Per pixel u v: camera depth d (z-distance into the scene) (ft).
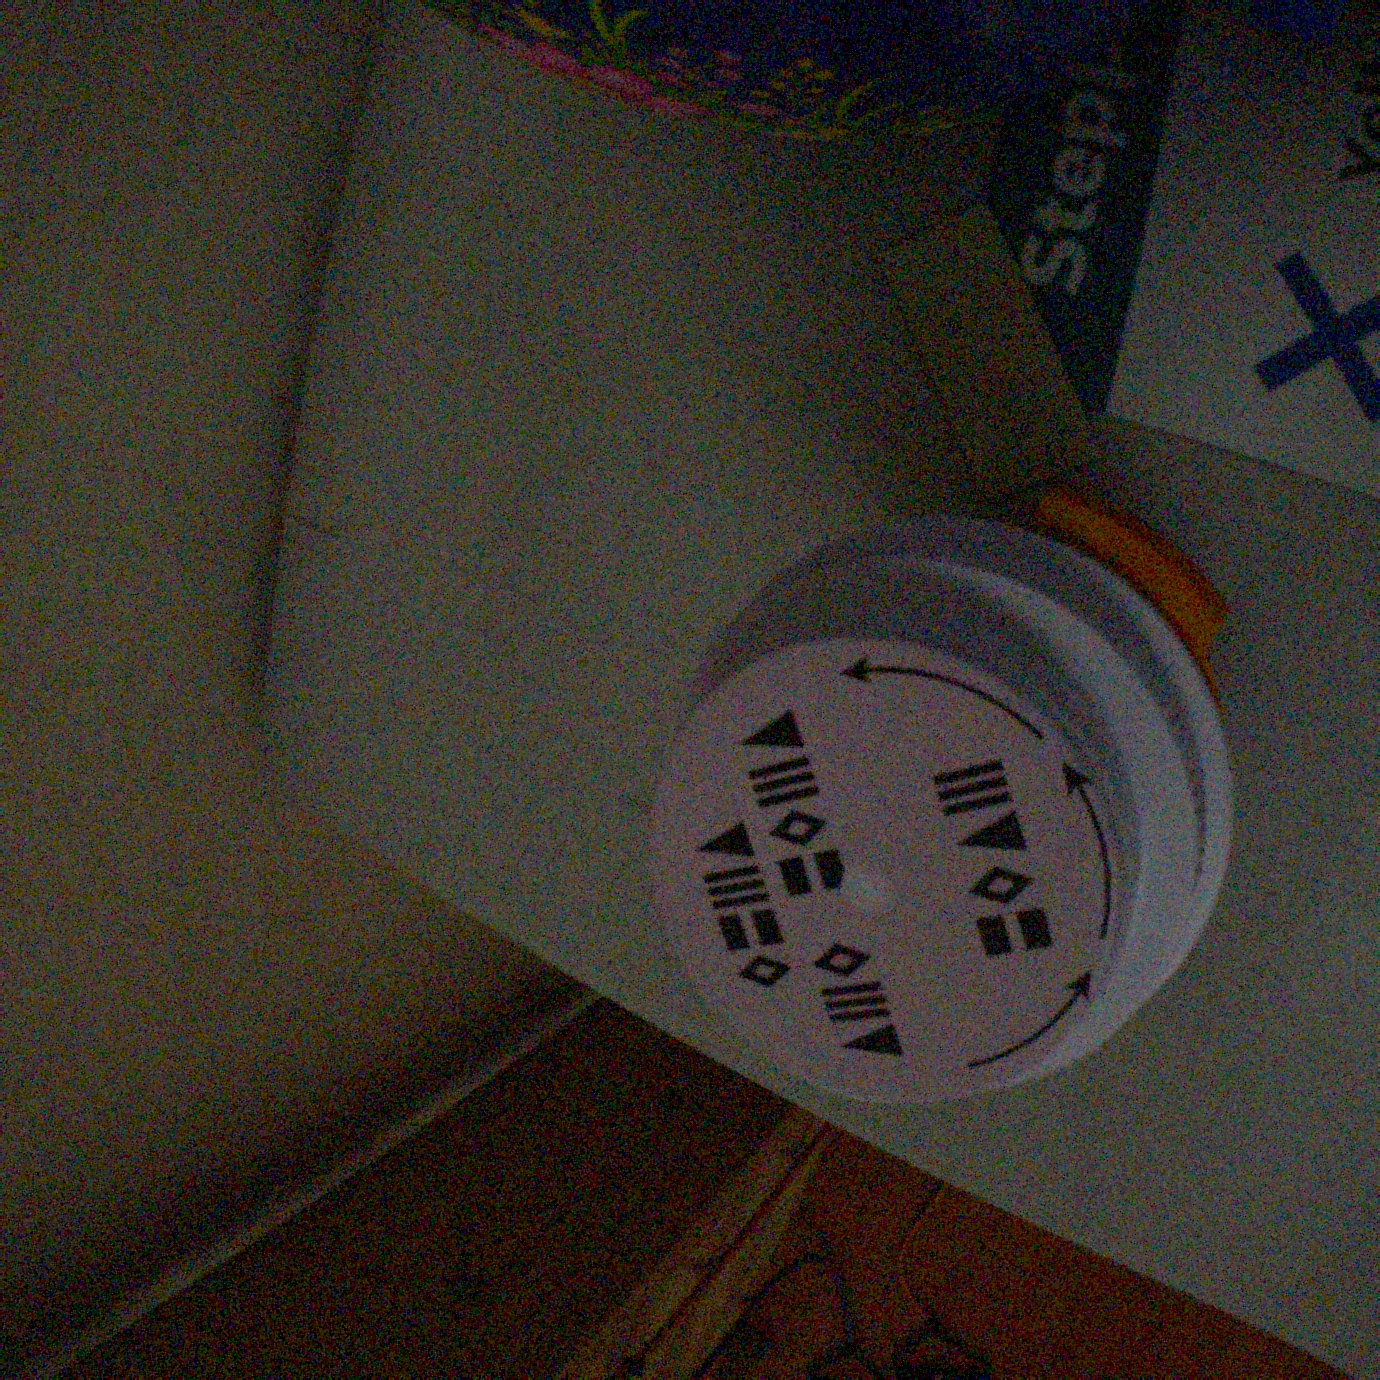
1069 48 0.299
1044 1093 0.523
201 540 0.762
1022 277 0.455
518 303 0.604
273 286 0.724
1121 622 0.218
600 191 0.562
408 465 0.671
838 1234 3.705
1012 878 0.186
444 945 1.312
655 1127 1.381
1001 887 0.188
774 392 0.533
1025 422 0.468
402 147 0.630
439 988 1.340
